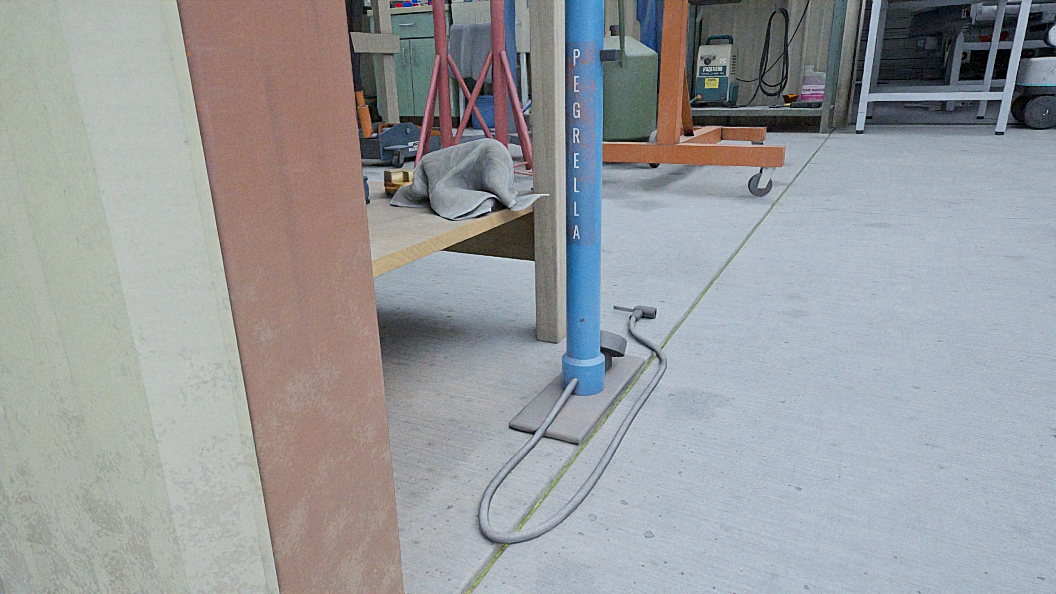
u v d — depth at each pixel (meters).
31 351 0.396
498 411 0.815
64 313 0.367
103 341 0.313
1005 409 0.790
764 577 0.540
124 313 0.298
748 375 0.892
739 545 0.577
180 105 0.277
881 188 2.180
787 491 0.648
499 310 1.162
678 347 0.987
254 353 0.316
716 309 1.138
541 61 0.893
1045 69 3.671
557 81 0.897
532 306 1.177
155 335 0.302
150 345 0.303
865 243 1.526
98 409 0.381
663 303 1.174
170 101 0.276
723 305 1.156
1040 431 0.742
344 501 0.388
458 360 0.964
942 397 0.821
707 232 1.670
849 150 3.144
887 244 1.512
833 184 2.278
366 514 0.408
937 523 0.599
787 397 0.831
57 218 0.343
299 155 0.326
